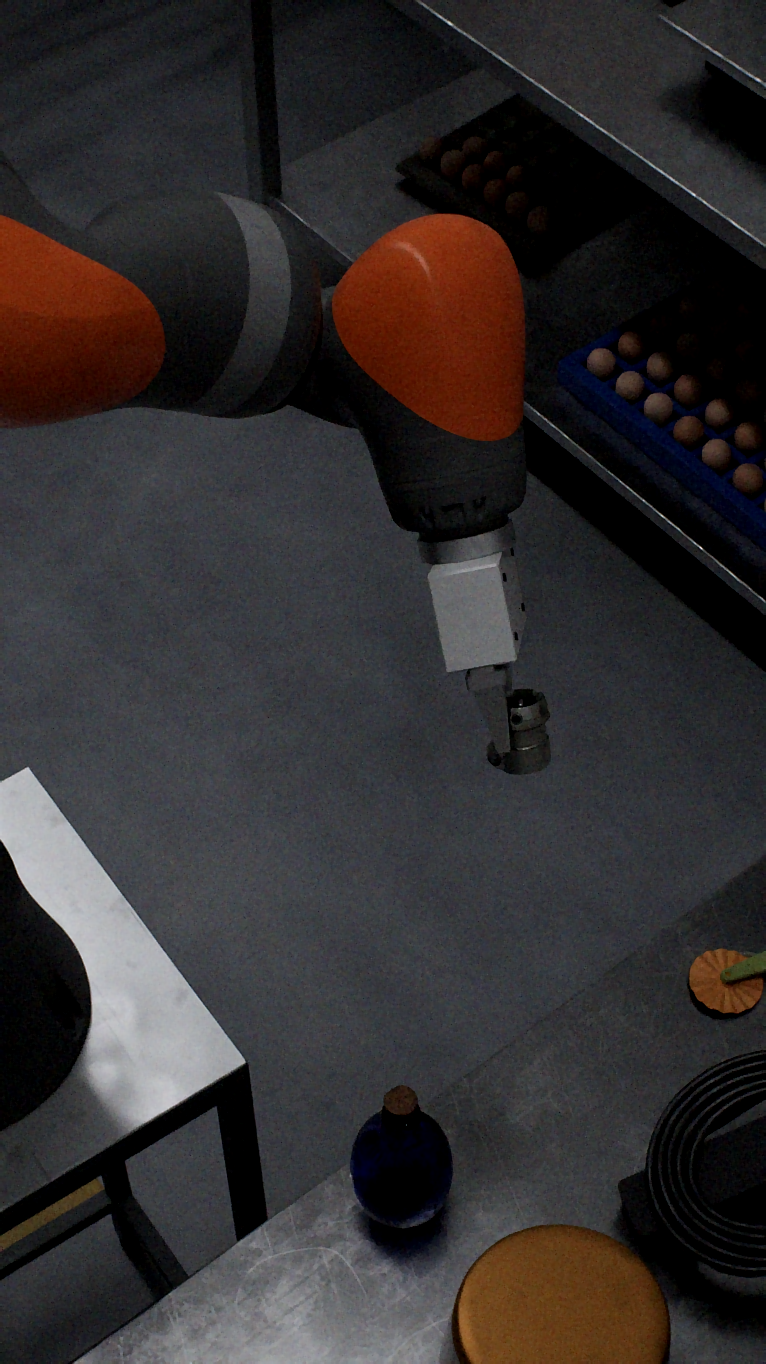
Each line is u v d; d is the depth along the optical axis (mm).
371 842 3058
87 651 3275
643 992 1851
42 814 1978
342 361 1514
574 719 3184
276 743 3165
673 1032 1827
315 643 3277
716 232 2643
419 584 3345
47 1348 2613
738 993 1843
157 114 4066
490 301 1491
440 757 3146
